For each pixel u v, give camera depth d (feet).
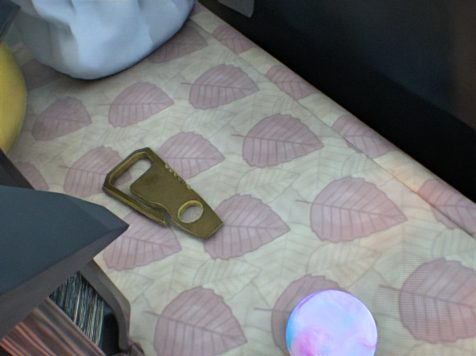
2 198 0.497
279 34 1.609
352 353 0.837
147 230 1.204
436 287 0.955
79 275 0.965
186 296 1.084
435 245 0.999
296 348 0.859
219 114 1.340
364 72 1.403
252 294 1.046
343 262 1.030
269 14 1.593
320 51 1.504
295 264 1.056
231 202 1.182
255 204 1.162
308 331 0.846
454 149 1.279
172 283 1.110
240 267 1.087
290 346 0.872
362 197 1.098
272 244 1.095
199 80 1.430
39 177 1.395
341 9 1.342
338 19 1.371
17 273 0.406
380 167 1.127
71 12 1.408
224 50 1.473
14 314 0.419
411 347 0.910
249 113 1.314
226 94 1.373
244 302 1.042
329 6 1.370
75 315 0.877
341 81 1.506
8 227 0.458
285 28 1.570
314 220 1.099
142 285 1.127
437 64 1.188
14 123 1.408
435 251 0.992
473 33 1.071
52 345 0.803
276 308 1.016
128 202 1.244
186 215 1.197
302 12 1.469
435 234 1.011
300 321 0.860
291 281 1.038
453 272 0.962
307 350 0.846
